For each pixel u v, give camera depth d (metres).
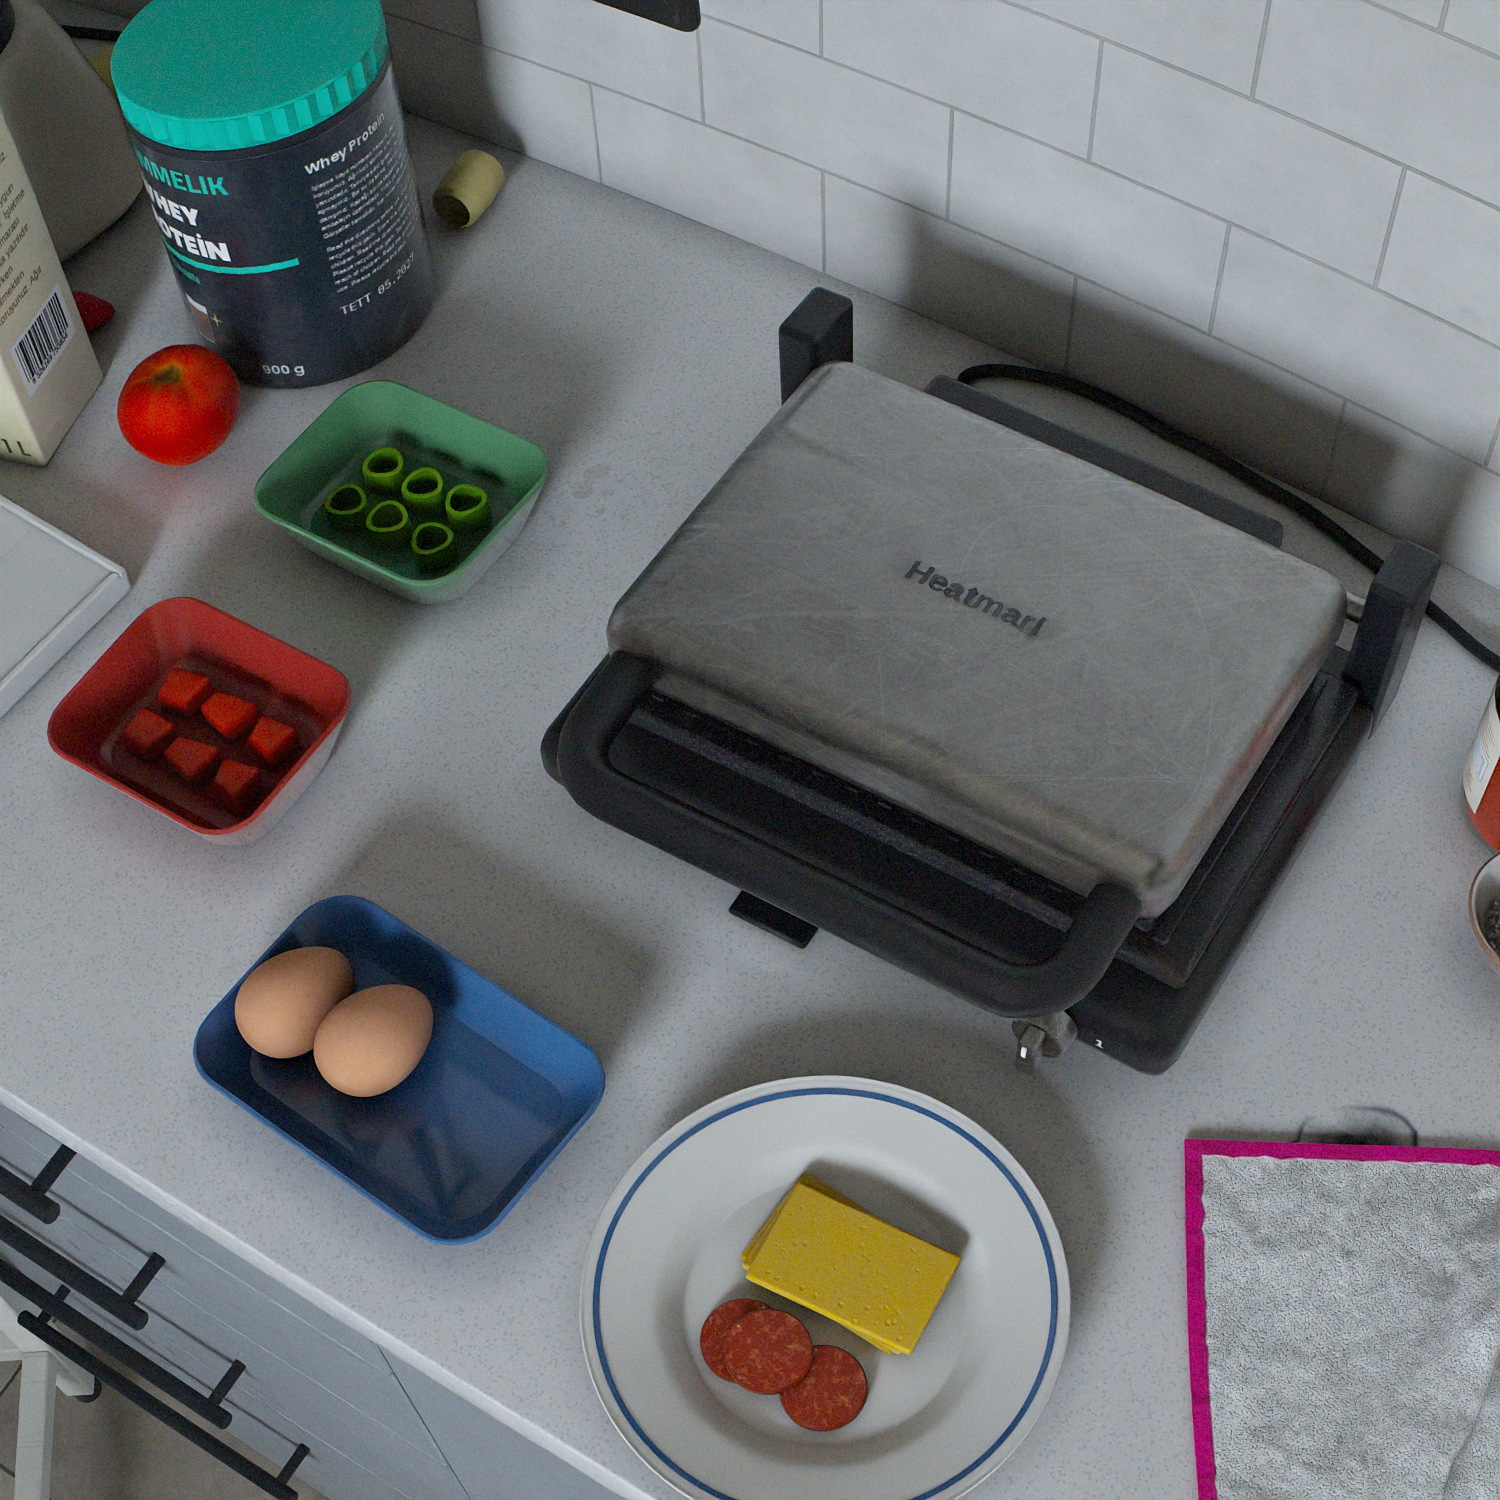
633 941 0.971
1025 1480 0.900
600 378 1.079
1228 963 0.938
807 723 0.880
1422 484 1.021
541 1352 0.909
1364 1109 0.959
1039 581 0.898
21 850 0.977
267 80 0.901
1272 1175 0.944
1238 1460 0.903
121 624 1.020
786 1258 0.906
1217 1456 0.904
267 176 0.931
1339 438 1.024
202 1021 0.952
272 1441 1.604
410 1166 0.923
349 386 1.074
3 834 0.980
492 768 0.998
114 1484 1.808
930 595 0.894
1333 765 0.965
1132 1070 0.960
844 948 0.974
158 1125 0.935
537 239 1.112
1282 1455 0.903
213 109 0.894
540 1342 0.910
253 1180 0.928
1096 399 1.080
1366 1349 0.921
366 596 1.029
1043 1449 0.904
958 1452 0.884
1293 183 0.897
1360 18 0.799
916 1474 0.881
